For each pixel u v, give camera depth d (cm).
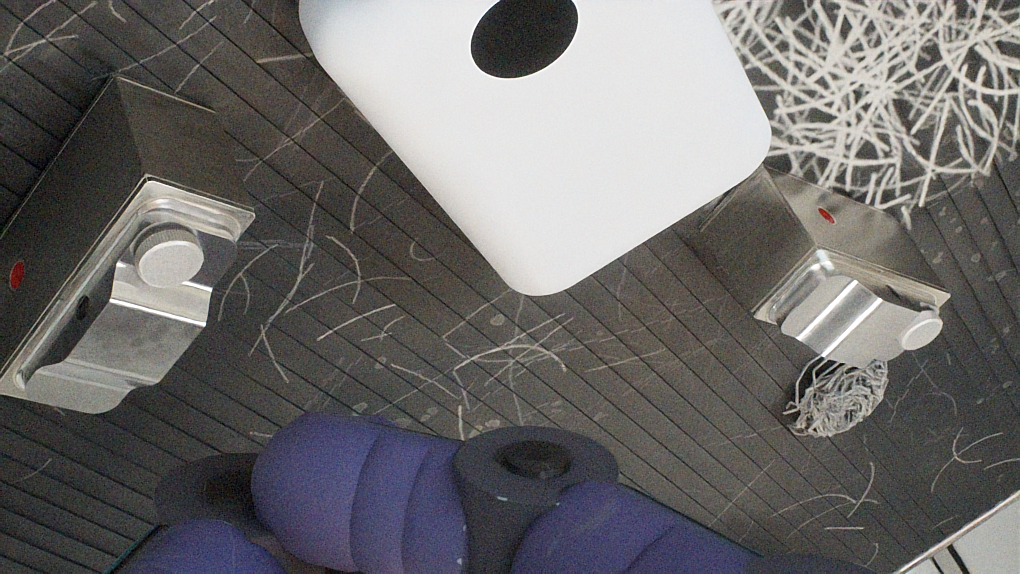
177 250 25.4
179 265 25.7
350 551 10.3
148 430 34.7
